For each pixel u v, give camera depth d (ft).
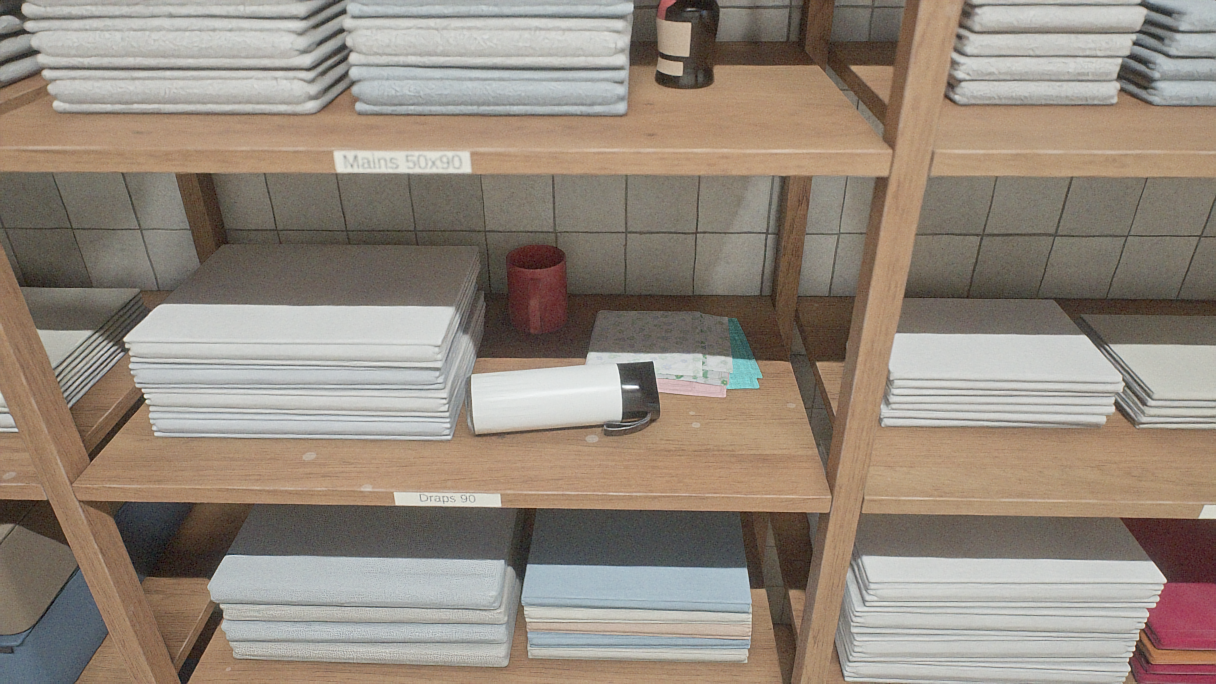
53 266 4.023
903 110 2.099
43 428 2.702
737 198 3.744
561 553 3.704
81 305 3.512
